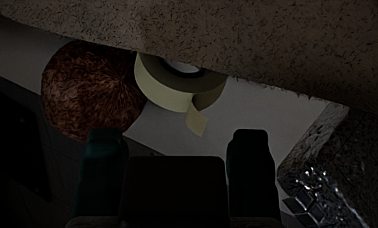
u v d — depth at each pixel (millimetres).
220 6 257
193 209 191
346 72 238
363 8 217
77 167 2275
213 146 481
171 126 496
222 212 191
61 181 2421
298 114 409
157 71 379
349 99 247
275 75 261
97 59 412
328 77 245
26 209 2800
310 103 397
